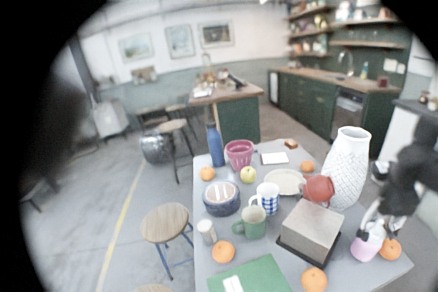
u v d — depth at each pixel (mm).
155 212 1122
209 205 642
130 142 3470
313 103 2627
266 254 536
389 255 440
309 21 2566
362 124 1806
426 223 1256
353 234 551
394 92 1607
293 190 748
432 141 199
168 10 2683
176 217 1072
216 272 504
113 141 3704
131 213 1783
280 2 2965
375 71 1874
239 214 678
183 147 2930
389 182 281
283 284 447
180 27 3080
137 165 2619
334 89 2067
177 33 3139
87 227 1659
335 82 1961
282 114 3781
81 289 1114
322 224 483
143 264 1304
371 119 1790
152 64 3386
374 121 1816
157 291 717
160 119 4007
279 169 854
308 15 2687
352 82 1844
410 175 231
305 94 2764
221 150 904
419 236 1201
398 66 1537
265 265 496
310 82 2531
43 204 2075
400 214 272
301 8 2593
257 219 620
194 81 2754
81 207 1938
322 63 2830
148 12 2618
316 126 2700
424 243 1142
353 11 1751
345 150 487
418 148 227
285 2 2975
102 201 1994
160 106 3828
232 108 1575
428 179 199
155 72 3500
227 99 1488
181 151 2817
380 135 1966
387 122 1865
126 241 1494
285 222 503
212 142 857
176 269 1261
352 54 2131
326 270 472
